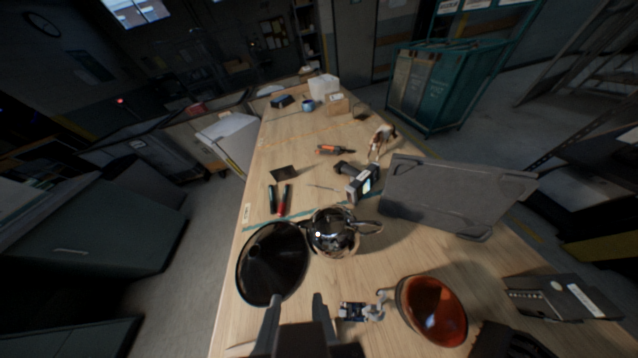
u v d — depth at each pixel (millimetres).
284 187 526
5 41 1962
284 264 327
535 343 171
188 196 1930
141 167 1472
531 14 1006
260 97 1385
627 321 643
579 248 802
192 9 3292
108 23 3154
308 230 297
